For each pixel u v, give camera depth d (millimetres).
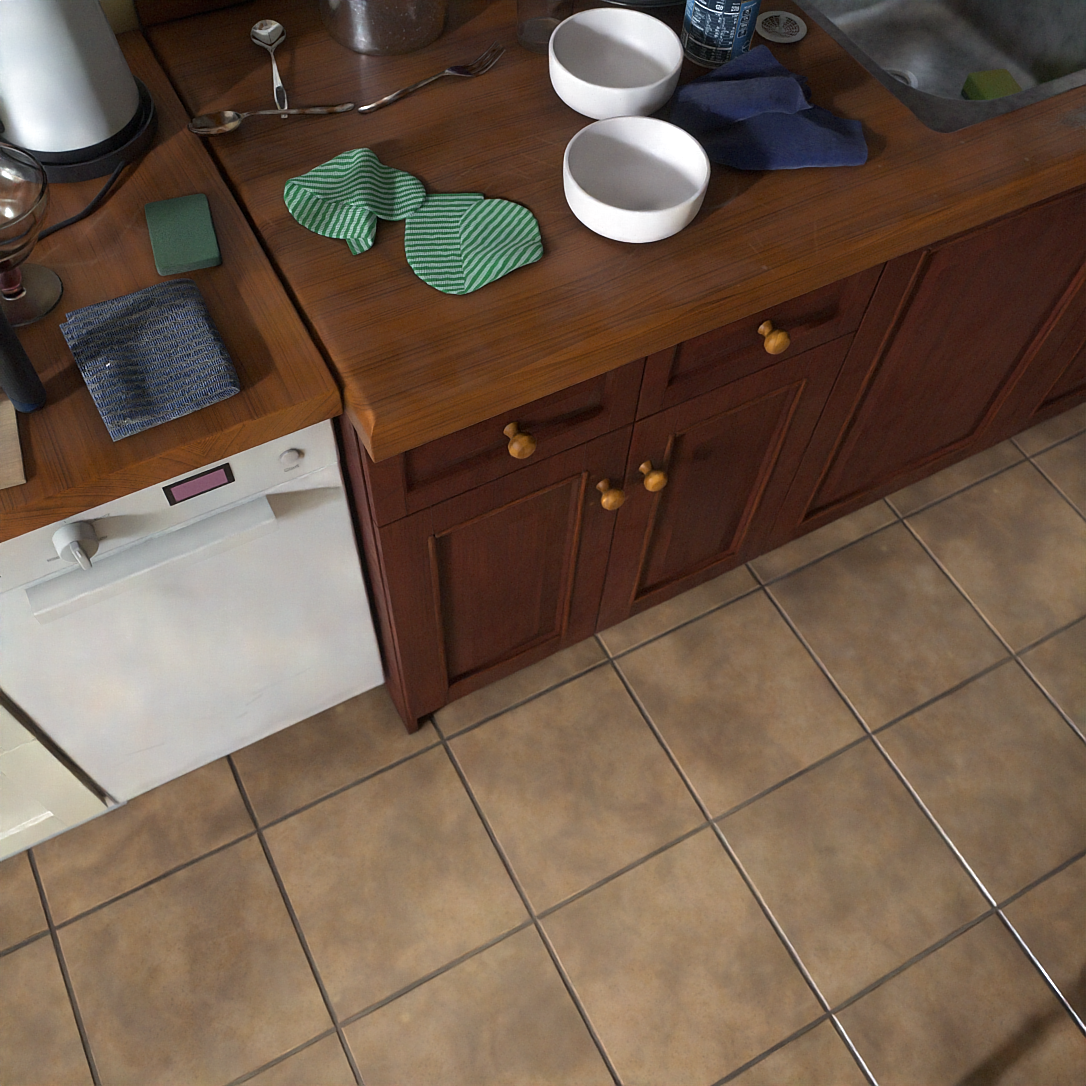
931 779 1796
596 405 1228
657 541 1624
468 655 1607
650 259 1116
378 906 1651
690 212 1097
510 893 1669
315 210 1128
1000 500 2101
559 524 1420
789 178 1191
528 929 1643
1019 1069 1569
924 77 1584
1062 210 1409
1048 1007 1615
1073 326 1748
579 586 1599
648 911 1664
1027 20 1535
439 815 1729
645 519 1525
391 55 1274
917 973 1633
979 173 1209
